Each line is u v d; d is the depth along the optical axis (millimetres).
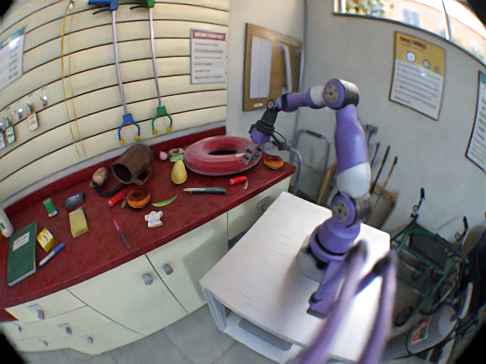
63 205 497
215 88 952
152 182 679
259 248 482
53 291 224
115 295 421
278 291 367
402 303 757
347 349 208
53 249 321
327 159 1472
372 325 76
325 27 1064
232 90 1060
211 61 847
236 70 1007
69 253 335
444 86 526
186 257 594
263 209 785
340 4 890
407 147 953
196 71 823
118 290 425
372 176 1271
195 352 673
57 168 523
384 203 1230
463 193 570
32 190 443
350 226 303
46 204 401
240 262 441
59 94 418
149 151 717
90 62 460
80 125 550
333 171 1389
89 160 655
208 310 940
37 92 326
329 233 341
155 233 465
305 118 1614
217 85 951
